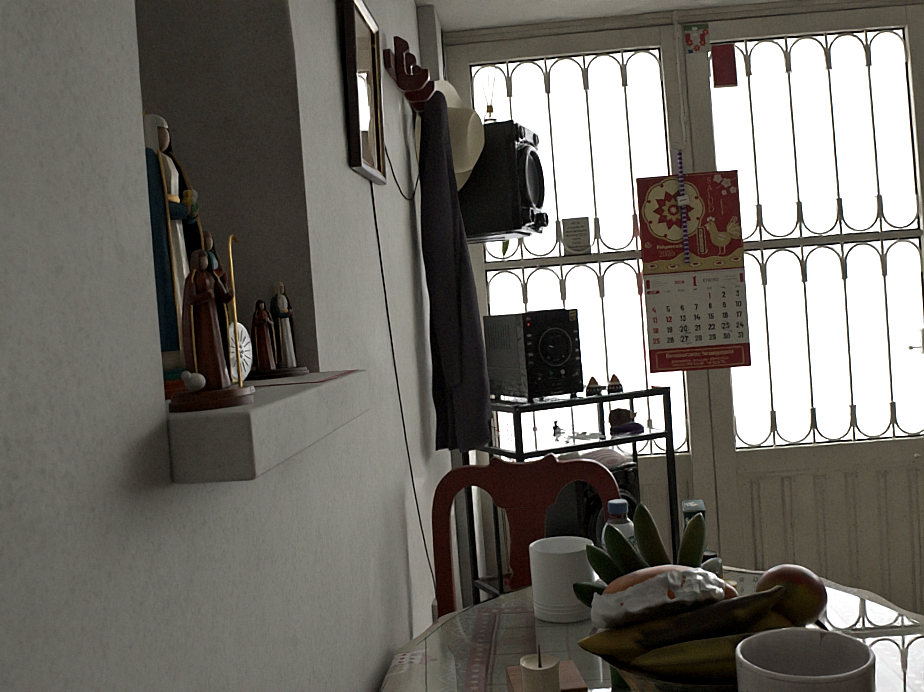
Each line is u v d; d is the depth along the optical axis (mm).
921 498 3155
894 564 3182
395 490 1806
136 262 684
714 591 1051
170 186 953
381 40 2072
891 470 3172
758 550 3208
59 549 542
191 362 760
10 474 497
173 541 713
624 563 1133
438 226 2370
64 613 541
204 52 1234
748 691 709
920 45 3090
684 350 3186
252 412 719
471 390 2357
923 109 3097
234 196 1247
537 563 1565
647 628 1030
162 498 698
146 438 678
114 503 618
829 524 3196
